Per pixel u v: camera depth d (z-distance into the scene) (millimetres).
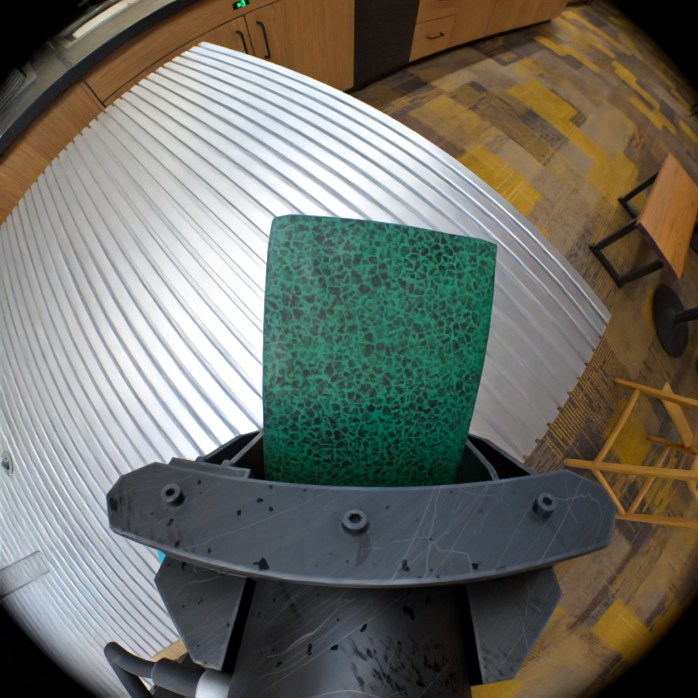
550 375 364
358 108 443
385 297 89
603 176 1320
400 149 432
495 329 375
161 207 412
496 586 52
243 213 405
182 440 354
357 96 1385
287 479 99
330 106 445
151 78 492
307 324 89
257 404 362
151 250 399
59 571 305
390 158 429
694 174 1401
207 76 492
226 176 421
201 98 461
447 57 1489
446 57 1488
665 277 1208
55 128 460
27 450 348
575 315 378
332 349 91
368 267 87
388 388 95
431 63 1466
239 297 384
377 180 413
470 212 404
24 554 309
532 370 366
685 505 969
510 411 369
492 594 50
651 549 940
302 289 87
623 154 1373
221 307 382
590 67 1597
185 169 438
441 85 1416
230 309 382
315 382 92
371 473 101
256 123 444
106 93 507
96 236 415
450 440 101
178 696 203
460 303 91
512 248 394
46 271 411
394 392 95
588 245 1229
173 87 476
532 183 1285
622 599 894
